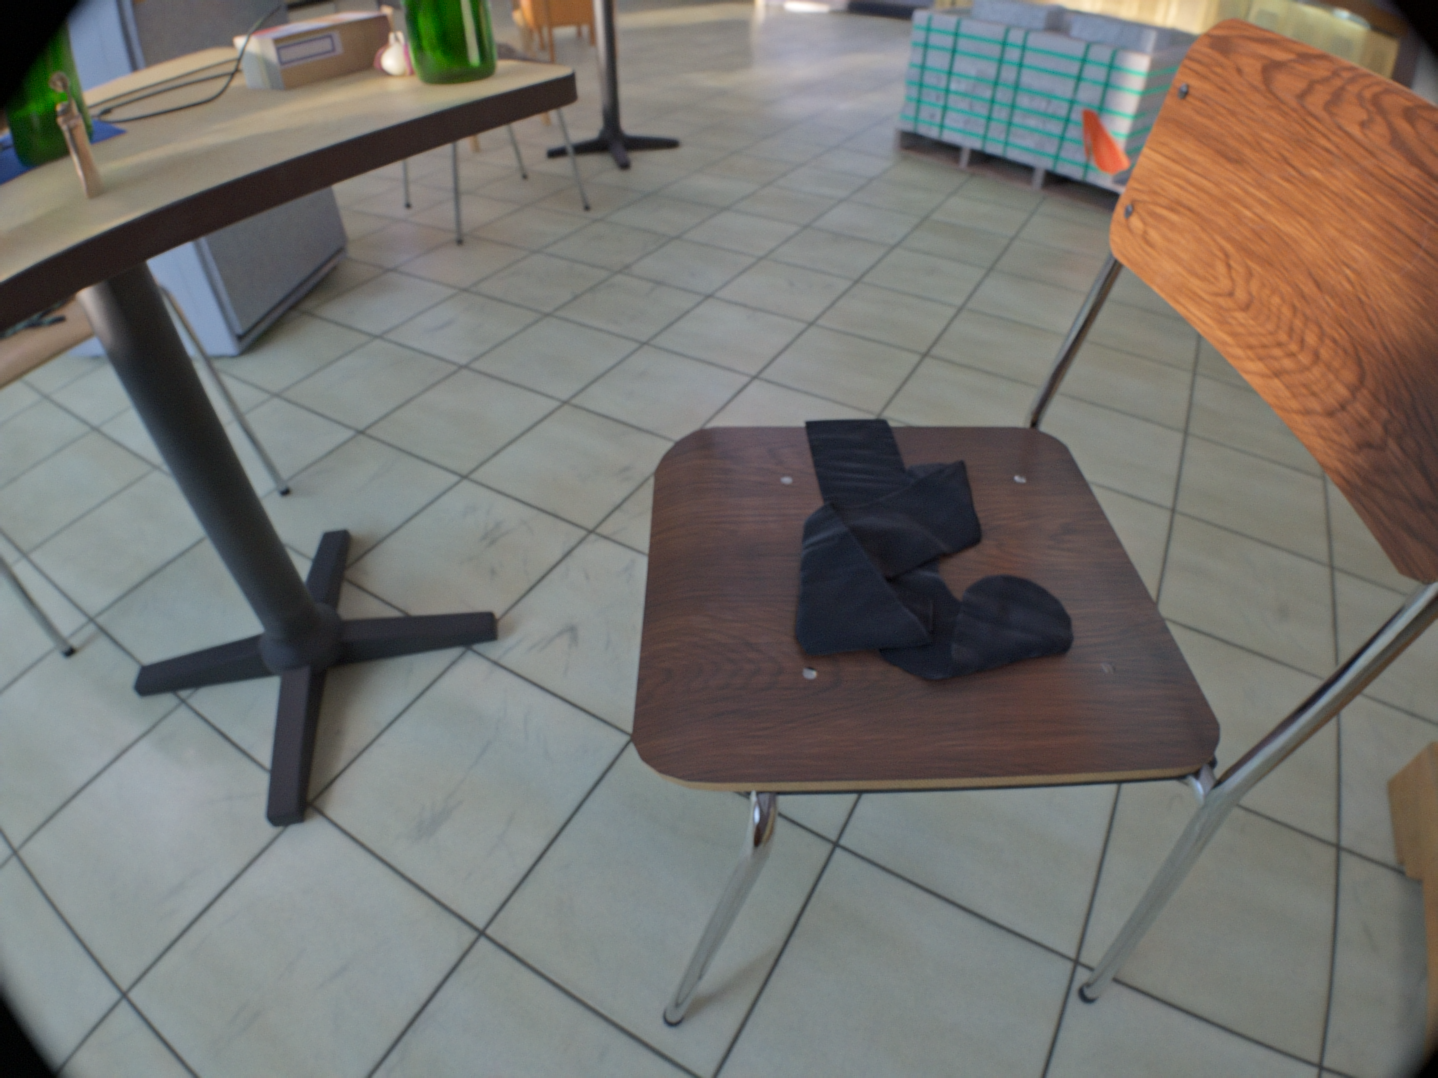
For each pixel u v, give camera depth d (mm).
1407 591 1211
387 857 864
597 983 772
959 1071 712
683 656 537
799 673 523
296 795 882
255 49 609
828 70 4244
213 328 1634
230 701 1015
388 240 2241
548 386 1623
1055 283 2074
